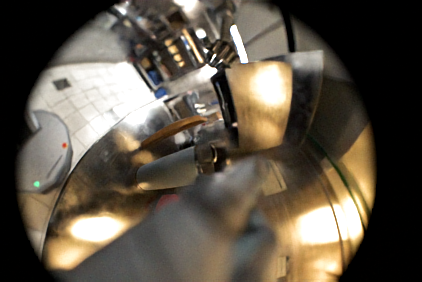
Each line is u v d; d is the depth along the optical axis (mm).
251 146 646
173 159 157
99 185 110
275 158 563
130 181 194
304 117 264
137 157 232
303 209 245
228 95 781
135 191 201
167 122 447
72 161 256
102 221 91
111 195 132
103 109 531
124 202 160
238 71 235
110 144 148
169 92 1799
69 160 190
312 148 355
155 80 1257
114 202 134
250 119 458
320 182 214
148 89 1376
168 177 160
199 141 1016
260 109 384
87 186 83
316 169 274
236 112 438
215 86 710
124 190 169
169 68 1191
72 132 230
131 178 199
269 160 583
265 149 662
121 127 180
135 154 226
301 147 444
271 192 448
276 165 529
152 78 1200
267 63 140
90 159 96
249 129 521
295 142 472
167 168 158
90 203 80
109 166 142
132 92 952
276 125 439
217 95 800
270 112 378
